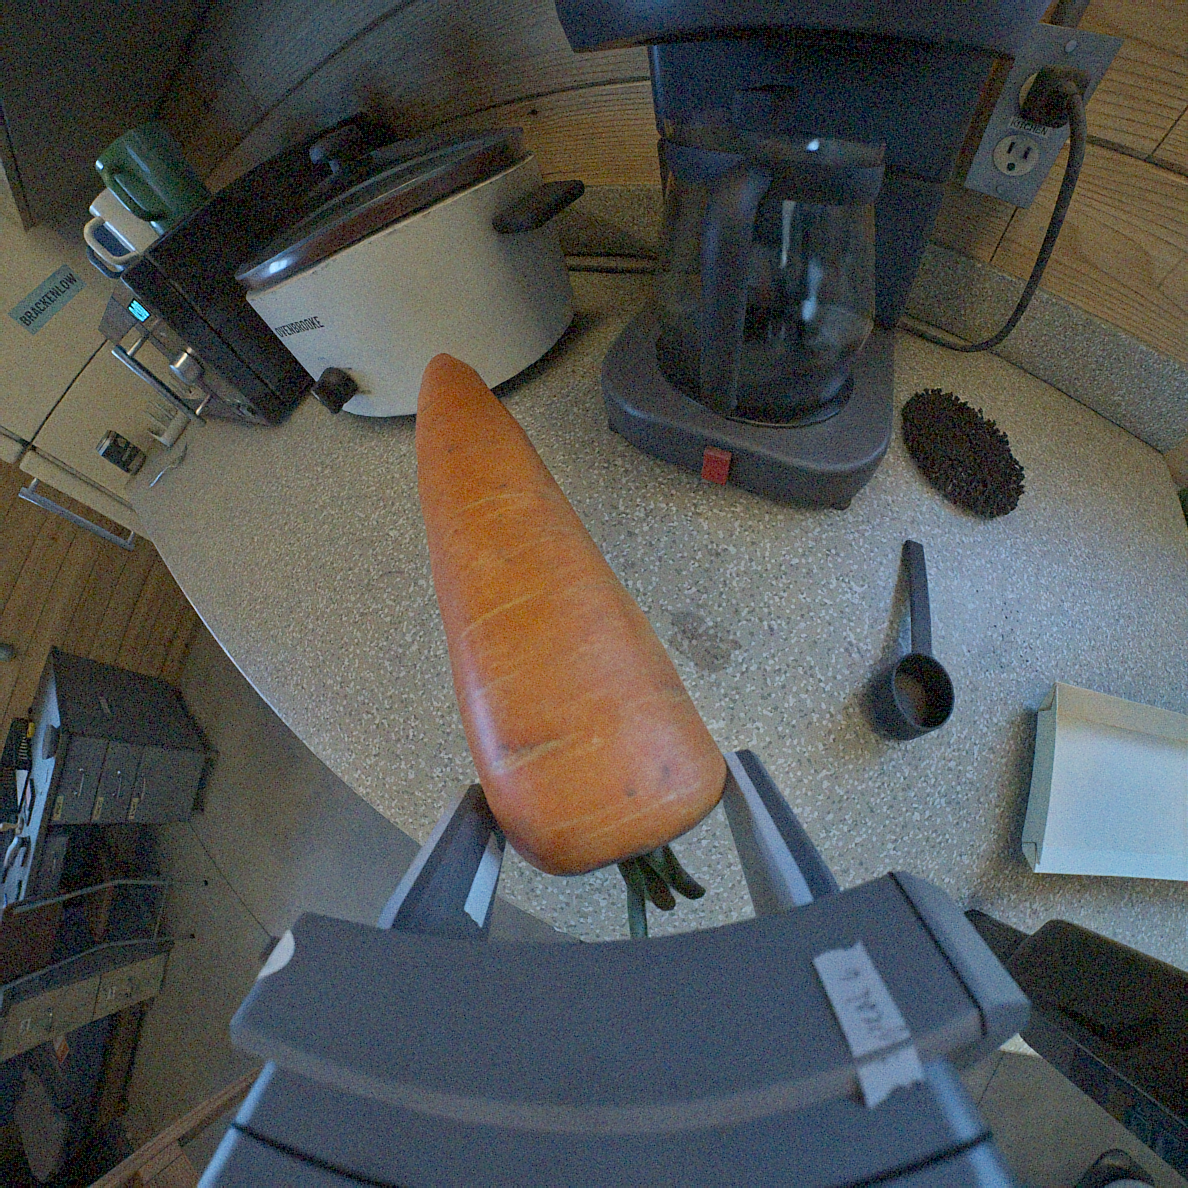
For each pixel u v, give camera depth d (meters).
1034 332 0.206
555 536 0.107
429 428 0.141
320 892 1.020
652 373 0.243
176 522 0.406
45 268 0.249
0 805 0.491
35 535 0.681
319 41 0.162
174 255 0.180
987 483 0.206
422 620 0.261
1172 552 0.150
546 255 0.246
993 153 0.108
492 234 0.197
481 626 0.096
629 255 0.382
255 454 0.395
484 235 0.193
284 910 1.002
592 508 0.267
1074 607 0.171
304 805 1.147
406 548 0.285
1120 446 0.193
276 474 0.363
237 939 0.962
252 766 1.237
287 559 0.311
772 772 0.193
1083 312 0.158
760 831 0.068
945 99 0.074
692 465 0.251
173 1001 0.836
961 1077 0.425
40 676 0.756
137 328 0.238
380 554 0.288
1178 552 0.148
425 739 0.233
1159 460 0.176
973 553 0.205
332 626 0.275
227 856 1.110
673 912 0.175
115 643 1.098
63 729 0.603
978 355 0.261
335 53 0.178
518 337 0.275
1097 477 0.193
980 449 0.228
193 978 0.888
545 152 0.295
